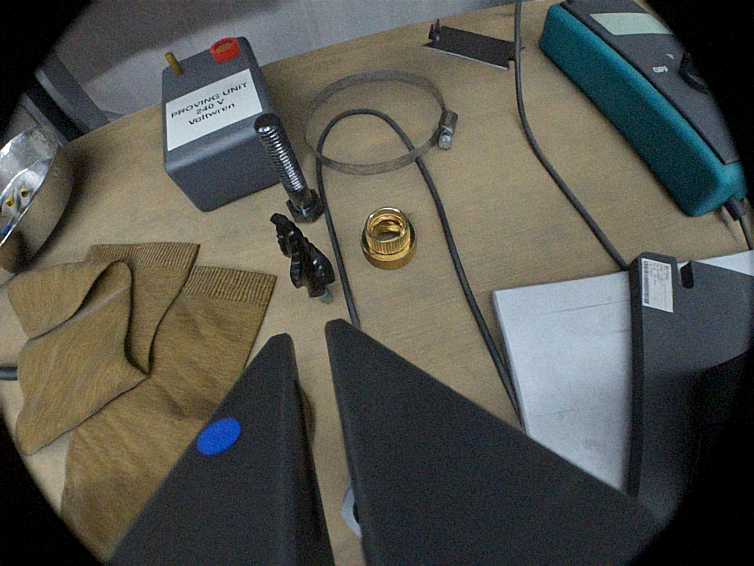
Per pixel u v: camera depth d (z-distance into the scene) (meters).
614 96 0.192
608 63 0.187
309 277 0.140
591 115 0.212
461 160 0.207
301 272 0.139
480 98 0.231
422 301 0.170
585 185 0.188
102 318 0.173
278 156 0.156
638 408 0.124
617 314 0.146
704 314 0.131
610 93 0.194
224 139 0.179
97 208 0.235
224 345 0.169
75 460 0.153
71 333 0.169
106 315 0.174
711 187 0.146
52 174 0.208
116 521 0.129
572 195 0.182
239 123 0.182
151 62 0.478
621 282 0.152
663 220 0.172
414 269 0.179
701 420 0.109
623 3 0.206
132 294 0.190
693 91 0.159
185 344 0.168
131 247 0.210
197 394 0.161
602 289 0.152
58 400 0.157
